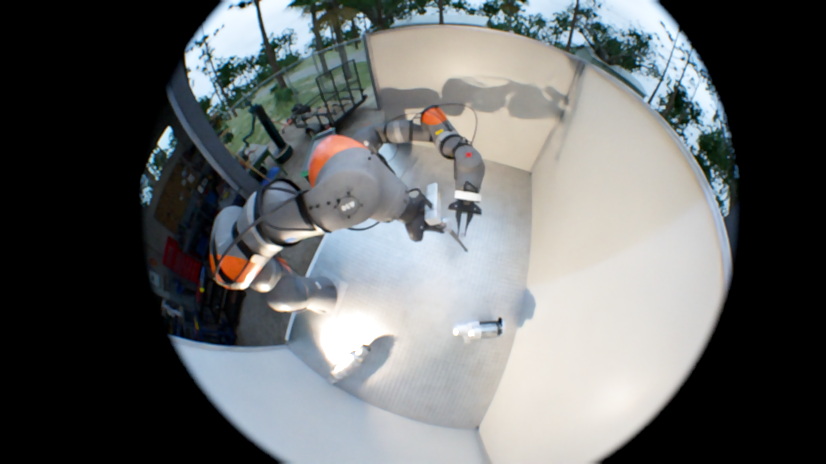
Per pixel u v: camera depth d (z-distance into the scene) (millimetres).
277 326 1202
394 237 1013
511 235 1018
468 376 600
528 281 842
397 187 315
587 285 384
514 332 719
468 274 901
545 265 719
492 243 993
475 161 617
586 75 472
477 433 335
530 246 976
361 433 218
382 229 1038
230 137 1141
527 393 342
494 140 1176
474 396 526
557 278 578
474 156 621
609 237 349
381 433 261
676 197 115
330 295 753
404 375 601
